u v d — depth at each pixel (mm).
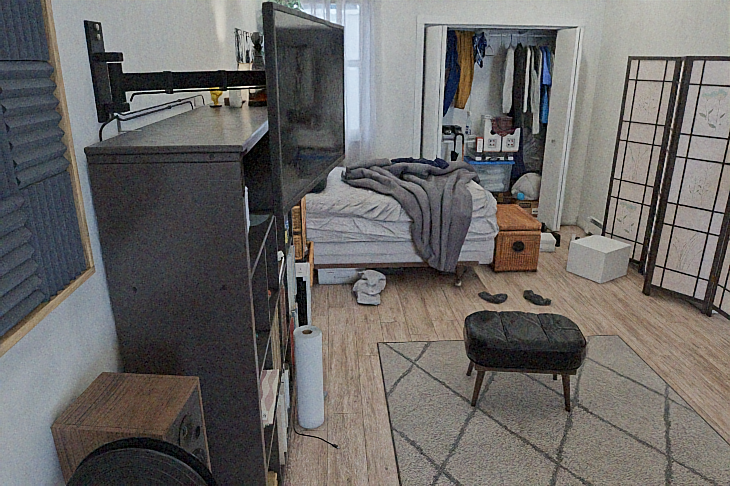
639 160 4271
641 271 4417
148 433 1073
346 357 3166
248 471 1649
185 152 1295
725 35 3457
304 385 2464
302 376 2450
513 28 5626
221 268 1413
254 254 1653
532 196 5886
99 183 1317
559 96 5204
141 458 948
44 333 1134
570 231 5525
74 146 1285
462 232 3912
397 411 2665
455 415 2634
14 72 967
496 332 2614
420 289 4113
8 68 948
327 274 4184
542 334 2593
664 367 3047
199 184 1333
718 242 3525
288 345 2770
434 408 2688
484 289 4113
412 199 3858
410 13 4948
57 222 1116
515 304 3858
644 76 4109
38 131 1065
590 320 3615
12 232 973
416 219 3818
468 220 3872
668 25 4067
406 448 2407
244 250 1400
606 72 5048
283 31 1408
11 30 957
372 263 4029
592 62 5195
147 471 954
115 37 1536
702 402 2723
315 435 2500
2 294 937
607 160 5079
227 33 3223
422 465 2303
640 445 2410
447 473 2257
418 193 3856
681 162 3613
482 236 3973
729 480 2189
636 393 2797
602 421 2579
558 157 5290
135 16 1696
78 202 1208
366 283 3989
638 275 4382
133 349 1480
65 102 1145
